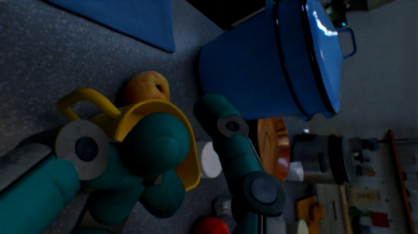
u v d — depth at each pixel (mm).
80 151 69
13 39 273
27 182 53
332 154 920
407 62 2489
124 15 401
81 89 209
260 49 427
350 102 2797
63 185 60
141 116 317
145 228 374
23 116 268
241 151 109
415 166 2326
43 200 54
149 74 359
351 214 2151
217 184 554
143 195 107
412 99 2417
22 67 275
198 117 137
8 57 266
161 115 85
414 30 2489
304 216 999
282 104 459
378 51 2681
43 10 305
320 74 369
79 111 321
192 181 285
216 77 507
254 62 438
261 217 85
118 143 89
